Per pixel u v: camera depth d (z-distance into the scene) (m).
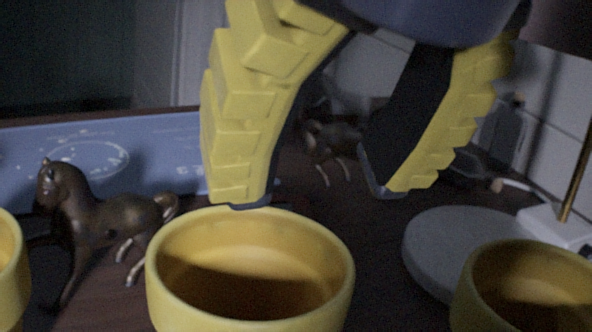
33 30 2.625
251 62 0.112
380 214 0.508
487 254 0.294
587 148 0.433
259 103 0.124
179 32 1.963
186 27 1.928
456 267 0.408
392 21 0.099
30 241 0.330
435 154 0.162
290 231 0.305
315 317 0.228
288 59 0.114
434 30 0.098
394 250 0.454
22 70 2.701
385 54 0.878
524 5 0.114
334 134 0.524
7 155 0.517
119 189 0.486
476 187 0.585
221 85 0.124
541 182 0.612
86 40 2.790
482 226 0.471
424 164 0.165
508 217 0.491
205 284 0.305
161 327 0.239
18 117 2.854
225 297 0.316
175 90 2.078
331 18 0.106
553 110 0.584
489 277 0.306
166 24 2.202
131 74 2.999
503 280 0.309
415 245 0.431
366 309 0.380
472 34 0.101
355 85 0.970
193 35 1.940
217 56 0.128
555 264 0.300
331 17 0.105
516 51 0.623
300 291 0.304
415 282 0.415
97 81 2.933
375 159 0.174
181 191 0.495
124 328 0.331
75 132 0.588
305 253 0.303
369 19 0.101
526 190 0.594
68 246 0.332
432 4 0.094
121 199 0.357
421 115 0.149
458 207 0.499
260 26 0.109
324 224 0.480
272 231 0.309
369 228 0.483
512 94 0.641
